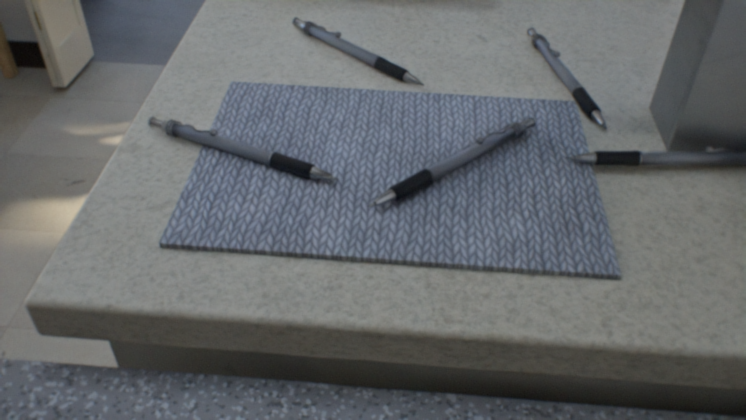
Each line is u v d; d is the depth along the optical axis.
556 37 0.580
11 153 2.004
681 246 0.392
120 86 2.288
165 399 0.357
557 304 0.358
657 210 0.415
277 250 0.379
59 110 2.175
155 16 2.675
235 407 0.355
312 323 0.347
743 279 0.374
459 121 0.477
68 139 2.060
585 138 0.464
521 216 0.404
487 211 0.407
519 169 0.437
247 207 0.406
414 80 0.511
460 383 0.391
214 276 0.369
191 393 0.360
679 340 0.342
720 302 0.361
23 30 2.278
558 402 0.360
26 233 1.754
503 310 0.354
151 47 2.490
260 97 0.496
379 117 0.479
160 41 2.525
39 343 1.497
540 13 0.614
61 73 2.212
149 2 2.766
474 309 0.355
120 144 0.457
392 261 0.377
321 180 0.426
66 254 0.379
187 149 0.453
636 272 0.376
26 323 1.537
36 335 1.513
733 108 0.435
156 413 0.351
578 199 0.416
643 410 0.357
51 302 0.354
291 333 0.351
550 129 0.471
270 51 0.554
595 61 0.551
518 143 0.459
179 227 0.392
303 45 0.562
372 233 0.391
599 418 0.353
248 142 0.454
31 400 0.356
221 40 0.566
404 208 0.407
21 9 2.228
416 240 0.387
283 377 0.401
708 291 0.367
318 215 0.401
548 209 0.409
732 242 0.396
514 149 0.453
